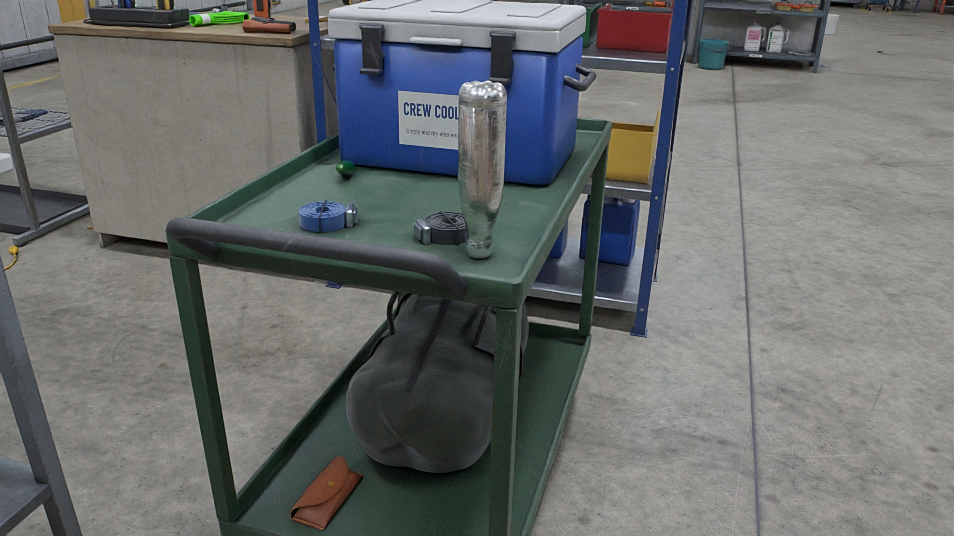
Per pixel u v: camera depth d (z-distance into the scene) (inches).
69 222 133.75
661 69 86.12
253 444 78.75
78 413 82.75
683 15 82.86
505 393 43.17
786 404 87.13
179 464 75.55
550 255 111.71
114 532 66.88
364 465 63.69
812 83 266.77
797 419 84.49
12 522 55.70
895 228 139.04
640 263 110.93
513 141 56.57
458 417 58.58
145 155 112.41
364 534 56.53
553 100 54.91
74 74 110.00
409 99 57.54
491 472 45.99
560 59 54.17
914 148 190.85
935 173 171.51
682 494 73.12
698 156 178.82
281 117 102.94
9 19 260.47
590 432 81.82
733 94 245.18
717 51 280.73
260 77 101.29
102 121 112.11
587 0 304.60
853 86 264.19
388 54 56.53
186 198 113.54
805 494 73.27
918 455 78.85
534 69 53.84
